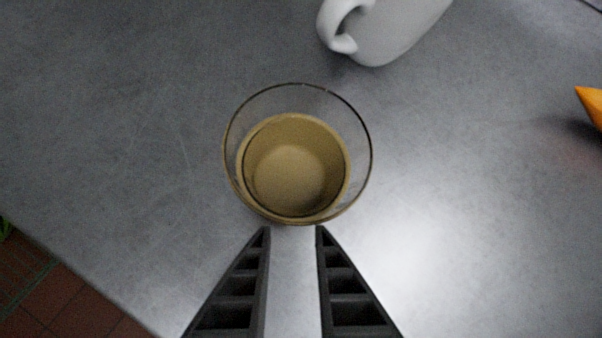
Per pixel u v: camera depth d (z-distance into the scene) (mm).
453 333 251
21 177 249
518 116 314
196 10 308
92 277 235
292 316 242
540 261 275
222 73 292
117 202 251
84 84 275
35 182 249
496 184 291
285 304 244
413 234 270
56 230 241
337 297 130
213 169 267
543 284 270
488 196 287
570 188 298
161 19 301
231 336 114
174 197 257
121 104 274
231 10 312
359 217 269
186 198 258
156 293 236
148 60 288
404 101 305
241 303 128
